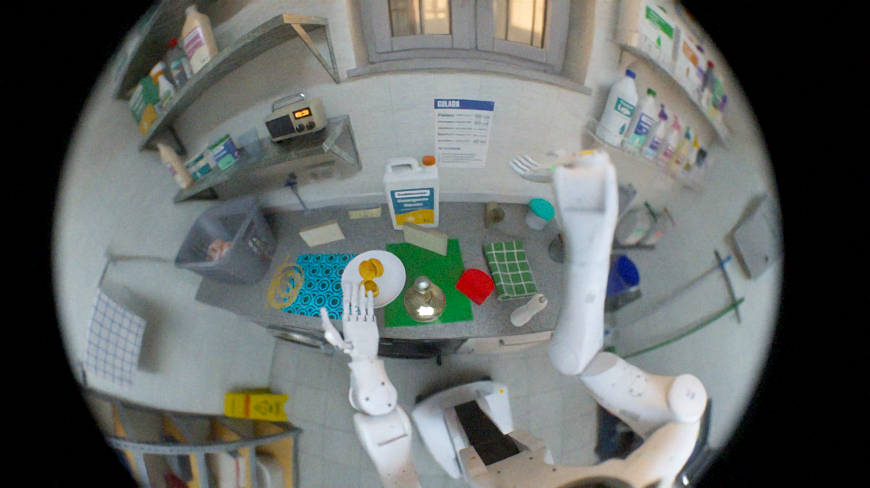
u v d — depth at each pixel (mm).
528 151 702
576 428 868
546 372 1193
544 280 694
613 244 937
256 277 732
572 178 226
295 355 1382
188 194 542
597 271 229
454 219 891
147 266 409
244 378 985
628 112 334
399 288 688
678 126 265
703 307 380
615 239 957
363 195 937
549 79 421
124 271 259
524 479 168
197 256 693
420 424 822
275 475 586
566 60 428
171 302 548
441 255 786
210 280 784
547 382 1147
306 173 788
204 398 580
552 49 407
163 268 516
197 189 530
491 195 903
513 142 680
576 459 695
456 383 1241
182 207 633
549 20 304
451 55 531
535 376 1192
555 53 418
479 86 513
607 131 444
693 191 460
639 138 402
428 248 796
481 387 951
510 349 1145
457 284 653
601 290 236
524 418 1022
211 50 176
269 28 174
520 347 1091
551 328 589
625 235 869
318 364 1347
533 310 498
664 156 407
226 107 470
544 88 470
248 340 1129
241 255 609
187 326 632
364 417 293
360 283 670
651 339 823
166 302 514
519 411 1060
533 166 438
